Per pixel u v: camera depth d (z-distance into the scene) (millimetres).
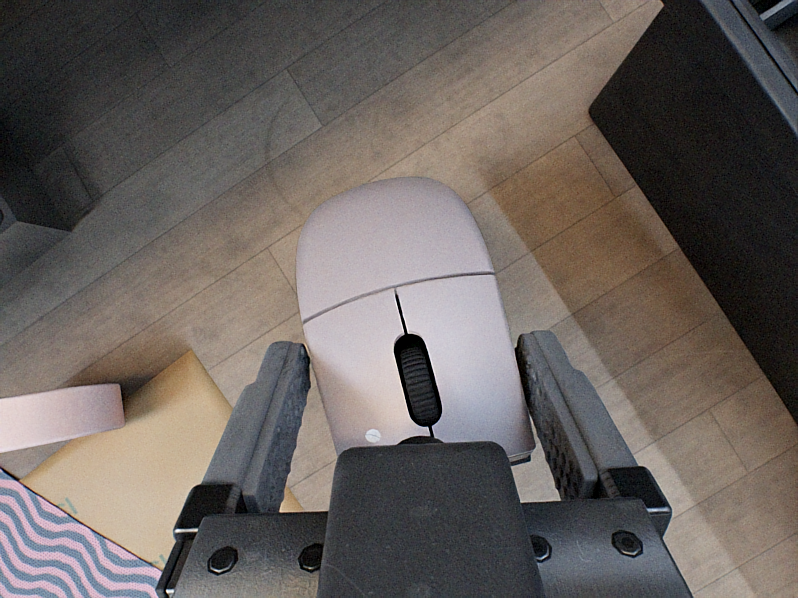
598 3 260
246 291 274
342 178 270
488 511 59
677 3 150
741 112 153
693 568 255
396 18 268
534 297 262
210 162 276
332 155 271
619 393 258
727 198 196
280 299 273
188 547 83
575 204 261
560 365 126
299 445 271
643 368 257
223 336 275
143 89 279
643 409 257
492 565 53
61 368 283
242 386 274
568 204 261
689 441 255
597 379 259
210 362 276
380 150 269
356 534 57
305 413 271
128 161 280
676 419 256
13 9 286
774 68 139
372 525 58
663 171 226
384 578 52
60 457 281
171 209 278
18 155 281
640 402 258
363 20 270
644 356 257
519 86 263
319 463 271
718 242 220
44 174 284
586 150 260
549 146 262
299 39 273
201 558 73
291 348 139
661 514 85
